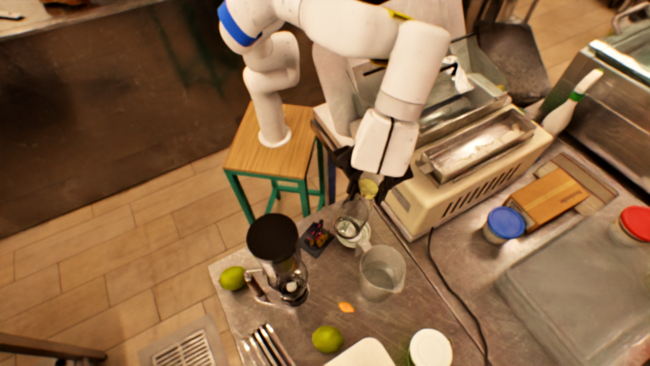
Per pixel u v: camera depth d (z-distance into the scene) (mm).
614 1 3047
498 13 2417
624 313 782
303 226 920
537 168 1024
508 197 911
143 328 1570
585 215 917
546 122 978
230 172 1179
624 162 970
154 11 1366
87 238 1837
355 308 796
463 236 898
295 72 961
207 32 1542
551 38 2862
